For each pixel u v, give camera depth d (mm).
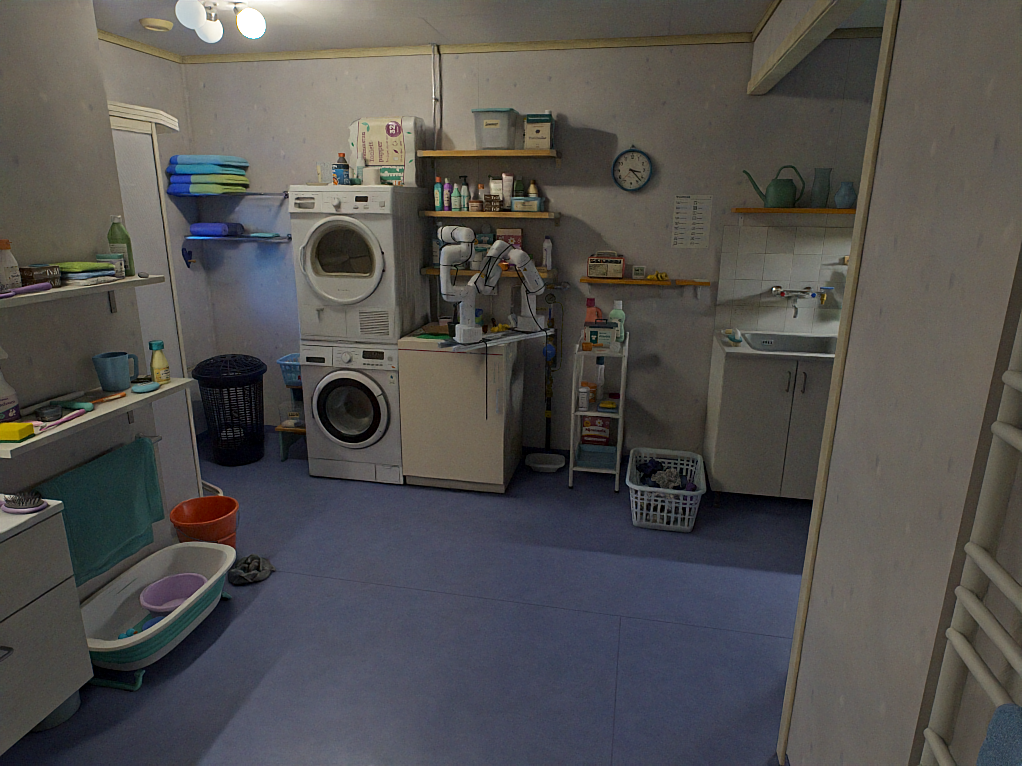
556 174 3757
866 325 1451
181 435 3012
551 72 3619
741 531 3282
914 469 1160
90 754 1930
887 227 1362
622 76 3550
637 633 2495
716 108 3497
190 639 2439
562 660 2344
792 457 3329
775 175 3524
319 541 3151
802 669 1781
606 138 3651
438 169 3889
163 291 2841
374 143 3665
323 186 3413
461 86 3737
